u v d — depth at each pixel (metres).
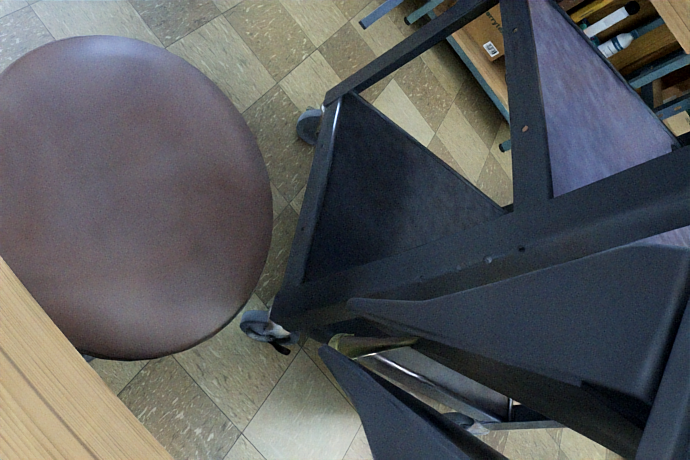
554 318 0.074
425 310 0.102
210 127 0.619
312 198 1.095
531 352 0.074
